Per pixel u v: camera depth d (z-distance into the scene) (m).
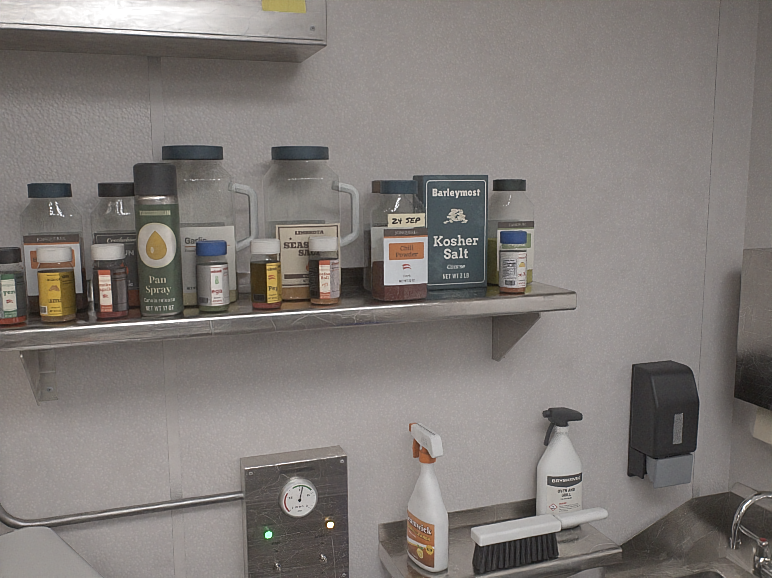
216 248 1.175
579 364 1.670
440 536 1.423
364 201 1.454
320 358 1.469
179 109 1.320
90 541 1.373
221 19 1.140
